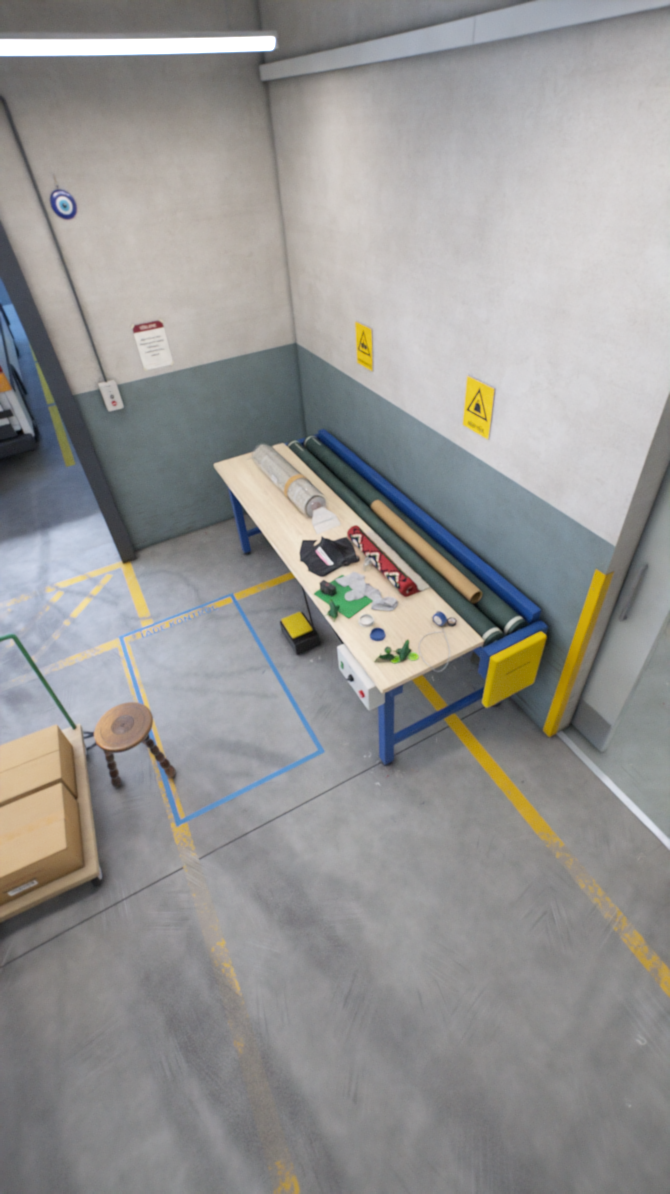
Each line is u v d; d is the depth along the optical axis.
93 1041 2.181
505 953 2.309
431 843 2.665
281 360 4.260
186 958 2.366
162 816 2.849
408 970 2.285
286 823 2.783
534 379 2.216
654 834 2.634
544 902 2.443
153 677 3.557
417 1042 2.114
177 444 4.249
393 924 2.414
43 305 3.338
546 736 3.065
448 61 2.047
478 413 2.596
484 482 2.758
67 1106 2.052
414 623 2.669
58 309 3.385
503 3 1.787
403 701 3.302
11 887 2.354
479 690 3.083
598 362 1.924
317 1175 1.883
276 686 3.444
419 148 2.328
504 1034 2.117
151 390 3.923
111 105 2.990
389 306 2.940
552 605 2.628
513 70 1.830
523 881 2.513
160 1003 2.254
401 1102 1.996
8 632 3.956
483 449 2.670
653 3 1.402
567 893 2.465
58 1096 2.074
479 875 2.543
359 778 2.945
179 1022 2.205
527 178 1.917
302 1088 2.039
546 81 1.743
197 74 3.084
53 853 2.342
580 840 2.633
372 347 3.250
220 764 3.057
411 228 2.553
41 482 5.589
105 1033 2.196
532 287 2.060
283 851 2.679
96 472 3.948
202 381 4.061
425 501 3.350
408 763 2.994
